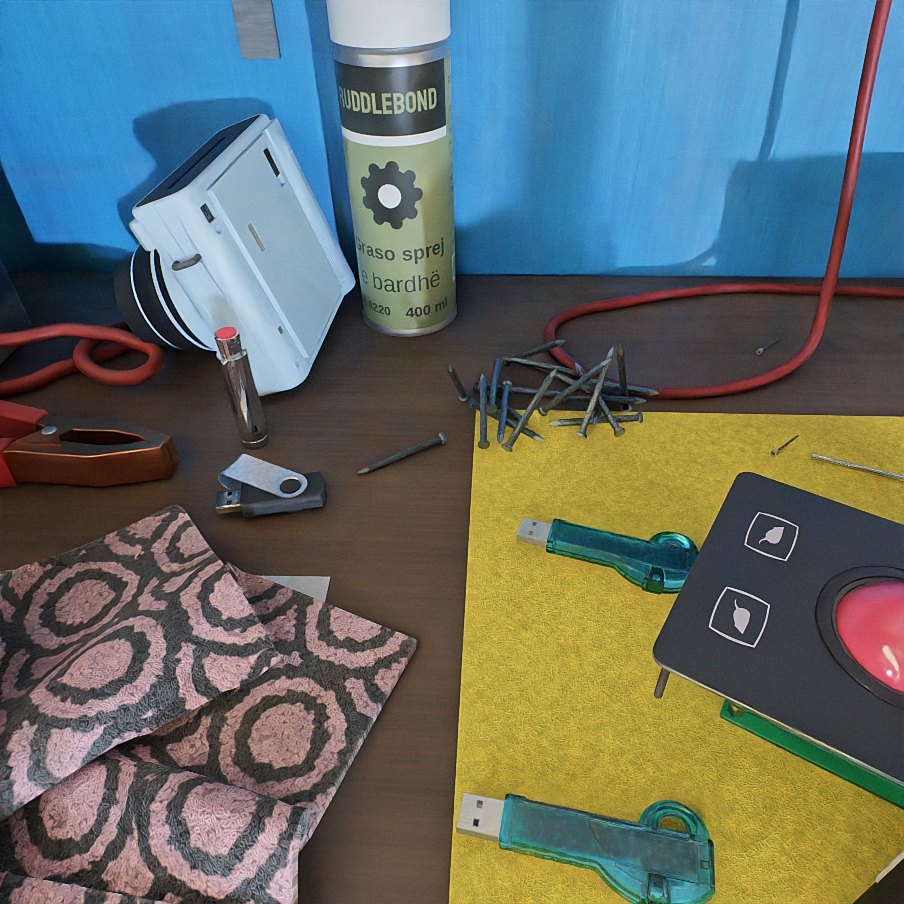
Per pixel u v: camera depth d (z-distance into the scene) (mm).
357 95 370
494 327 466
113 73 452
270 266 385
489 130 461
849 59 422
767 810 229
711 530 265
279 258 396
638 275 522
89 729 236
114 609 293
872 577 248
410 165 390
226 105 461
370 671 271
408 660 277
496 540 320
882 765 197
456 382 379
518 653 276
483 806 226
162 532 328
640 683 265
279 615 291
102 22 433
